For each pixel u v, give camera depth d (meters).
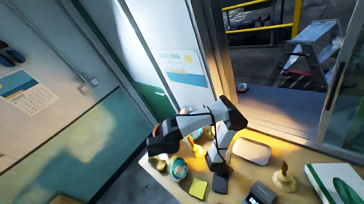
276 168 0.738
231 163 0.820
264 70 2.694
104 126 1.890
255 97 1.062
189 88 1.041
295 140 0.779
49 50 1.432
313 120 0.822
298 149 0.765
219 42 0.838
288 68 2.325
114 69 1.726
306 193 0.648
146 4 0.775
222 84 0.921
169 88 1.263
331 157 0.707
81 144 1.756
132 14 0.895
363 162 0.653
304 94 0.950
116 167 2.121
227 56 0.866
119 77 1.782
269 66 2.724
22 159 1.462
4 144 1.379
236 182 0.750
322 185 0.596
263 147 0.821
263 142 0.843
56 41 1.451
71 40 1.520
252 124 0.920
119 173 2.168
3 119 1.343
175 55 0.893
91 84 1.694
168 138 0.530
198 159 0.901
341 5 3.285
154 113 2.112
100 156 1.934
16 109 1.374
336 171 0.613
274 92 1.037
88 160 1.845
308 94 0.941
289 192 0.663
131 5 0.850
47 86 1.467
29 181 1.535
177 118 0.567
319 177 0.613
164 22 0.777
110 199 1.972
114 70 1.728
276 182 0.690
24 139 1.445
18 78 1.344
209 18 0.692
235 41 3.867
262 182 0.717
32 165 1.520
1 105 1.321
